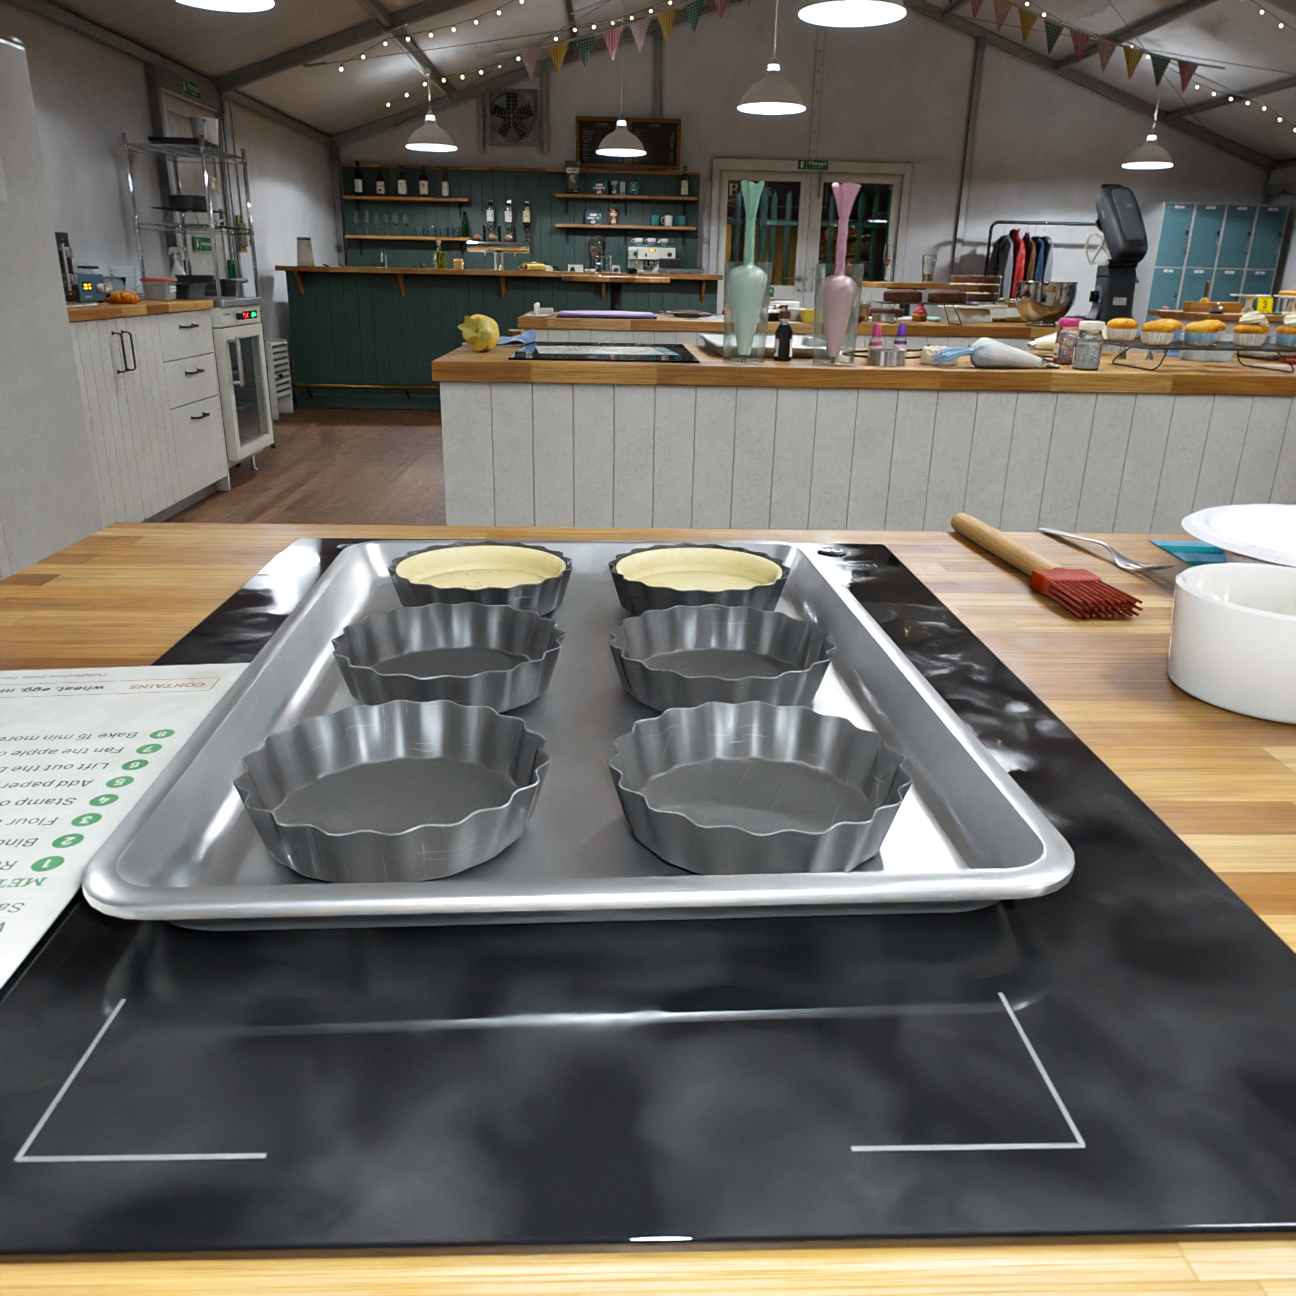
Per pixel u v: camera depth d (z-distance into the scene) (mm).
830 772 353
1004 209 10206
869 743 341
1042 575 586
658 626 460
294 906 251
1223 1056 235
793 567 582
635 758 338
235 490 5303
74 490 3594
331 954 264
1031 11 8086
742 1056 232
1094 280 10462
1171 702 444
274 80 7300
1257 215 9796
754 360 2165
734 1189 199
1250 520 655
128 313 4120
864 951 269
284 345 7932
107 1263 186
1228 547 568
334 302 8152
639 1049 234
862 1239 190
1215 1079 229
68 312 3663
